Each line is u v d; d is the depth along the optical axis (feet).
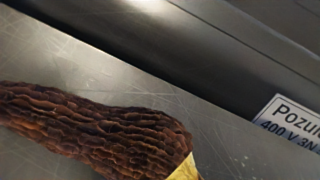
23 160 0.344
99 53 0.538
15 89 0.342
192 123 0.536
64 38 0.518
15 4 0.616
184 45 0.674
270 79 0.724
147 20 0.644
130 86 0.520
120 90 0.501
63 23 0.638
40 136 0.344
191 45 0.675
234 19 0.640
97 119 0.355
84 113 0.351
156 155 0.344
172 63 0.693
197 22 0.651
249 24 0.646
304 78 0.727
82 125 0.349
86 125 0.349
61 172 0.356
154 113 0.367
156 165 0.352
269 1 0.638
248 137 0.593
